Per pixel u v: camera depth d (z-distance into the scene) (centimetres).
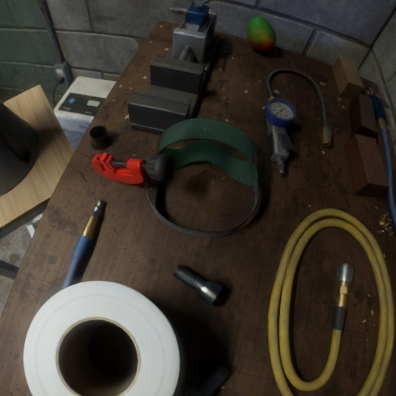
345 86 52.7
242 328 33.1
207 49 55.4
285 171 44.3
